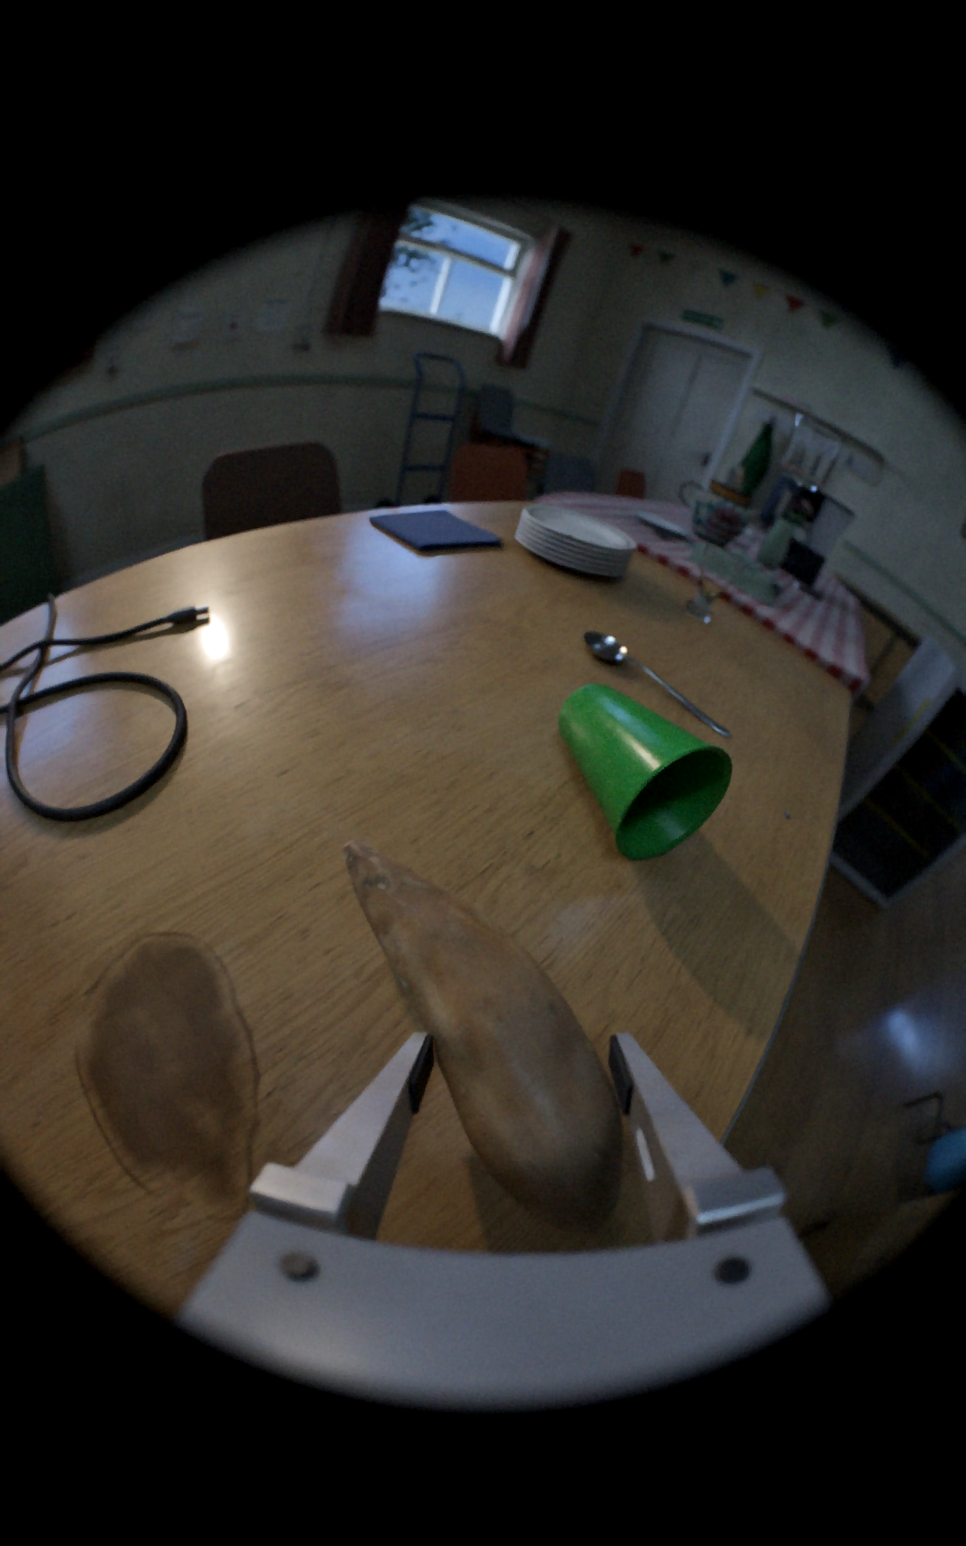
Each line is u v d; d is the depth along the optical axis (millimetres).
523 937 224
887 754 1094
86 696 258
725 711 428
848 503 2046
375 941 206
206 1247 95
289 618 367
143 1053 141
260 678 307
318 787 256
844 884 1367
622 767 241
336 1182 72
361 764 275
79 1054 128
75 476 1090
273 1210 63
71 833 192
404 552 514
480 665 374
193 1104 135
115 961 161
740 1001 222
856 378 1399
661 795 294
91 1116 113
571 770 313
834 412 1704
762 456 2186
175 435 1349
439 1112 162
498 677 368
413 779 276
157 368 994
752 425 2179
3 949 138
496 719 331
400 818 255
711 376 2166
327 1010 179
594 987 214
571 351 2476
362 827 246
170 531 1707
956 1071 883
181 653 309
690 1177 73
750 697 469
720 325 1764
